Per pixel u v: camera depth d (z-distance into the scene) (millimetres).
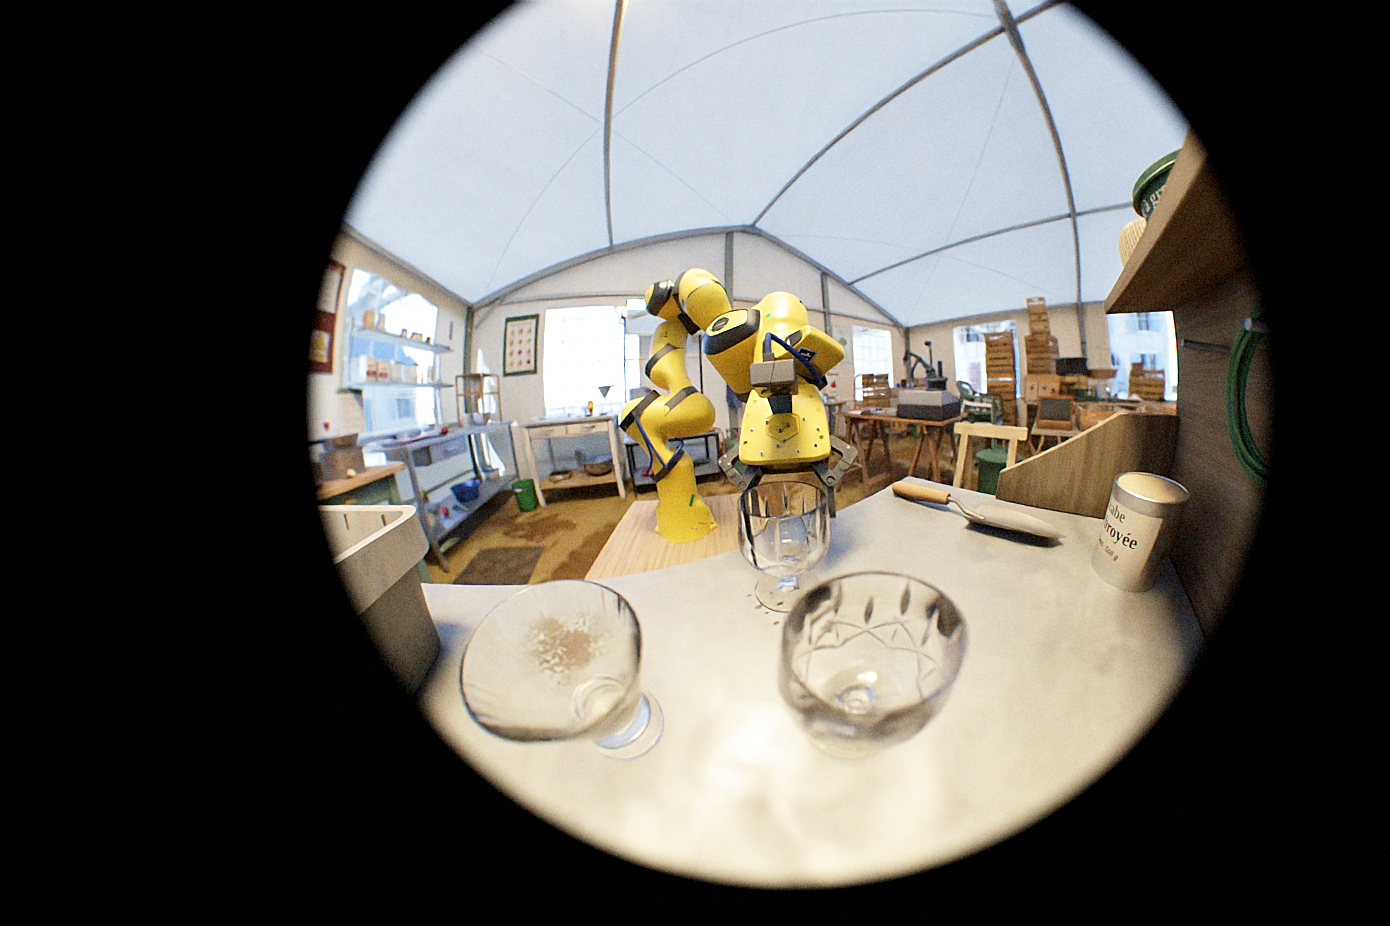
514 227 1002
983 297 3468
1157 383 813
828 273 4167
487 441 1558
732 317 369
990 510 289
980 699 59
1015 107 615
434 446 534
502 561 723
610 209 1627
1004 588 151
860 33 440
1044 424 839
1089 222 1103
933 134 1287
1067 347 2616
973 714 51
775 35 456
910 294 4242
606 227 1922
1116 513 98
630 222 2070
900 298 4490
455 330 1070
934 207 2197
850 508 395
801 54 629
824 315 4223
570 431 1717
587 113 566
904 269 3611
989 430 1155
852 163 1960
